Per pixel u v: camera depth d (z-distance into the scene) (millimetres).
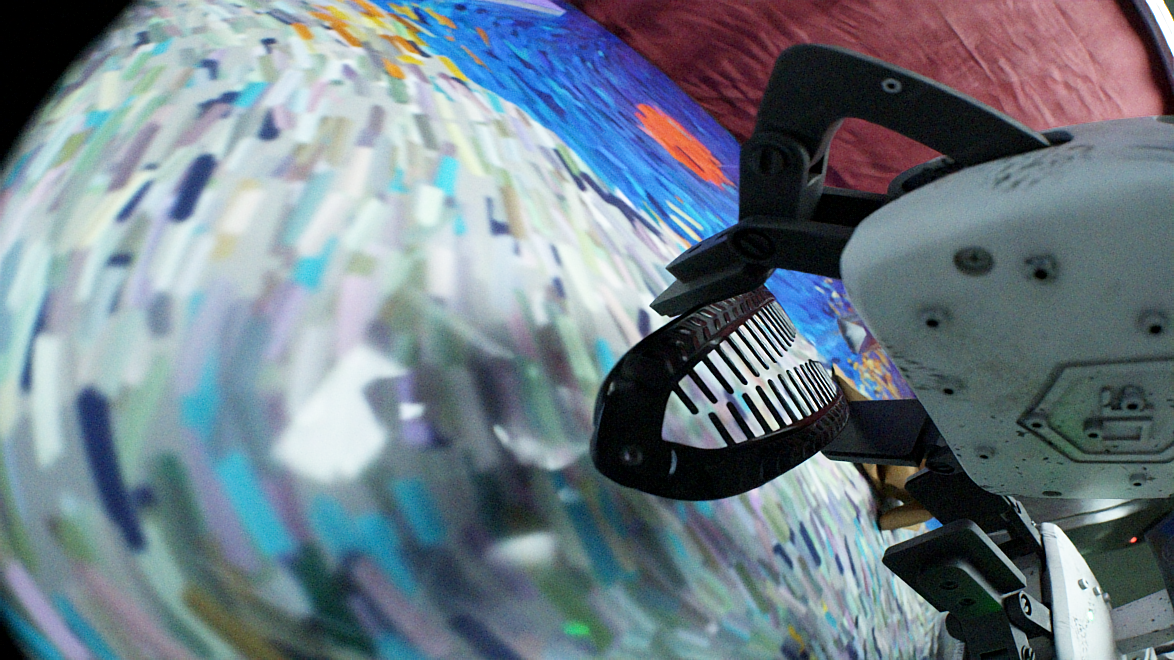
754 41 357
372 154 88
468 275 111
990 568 92
